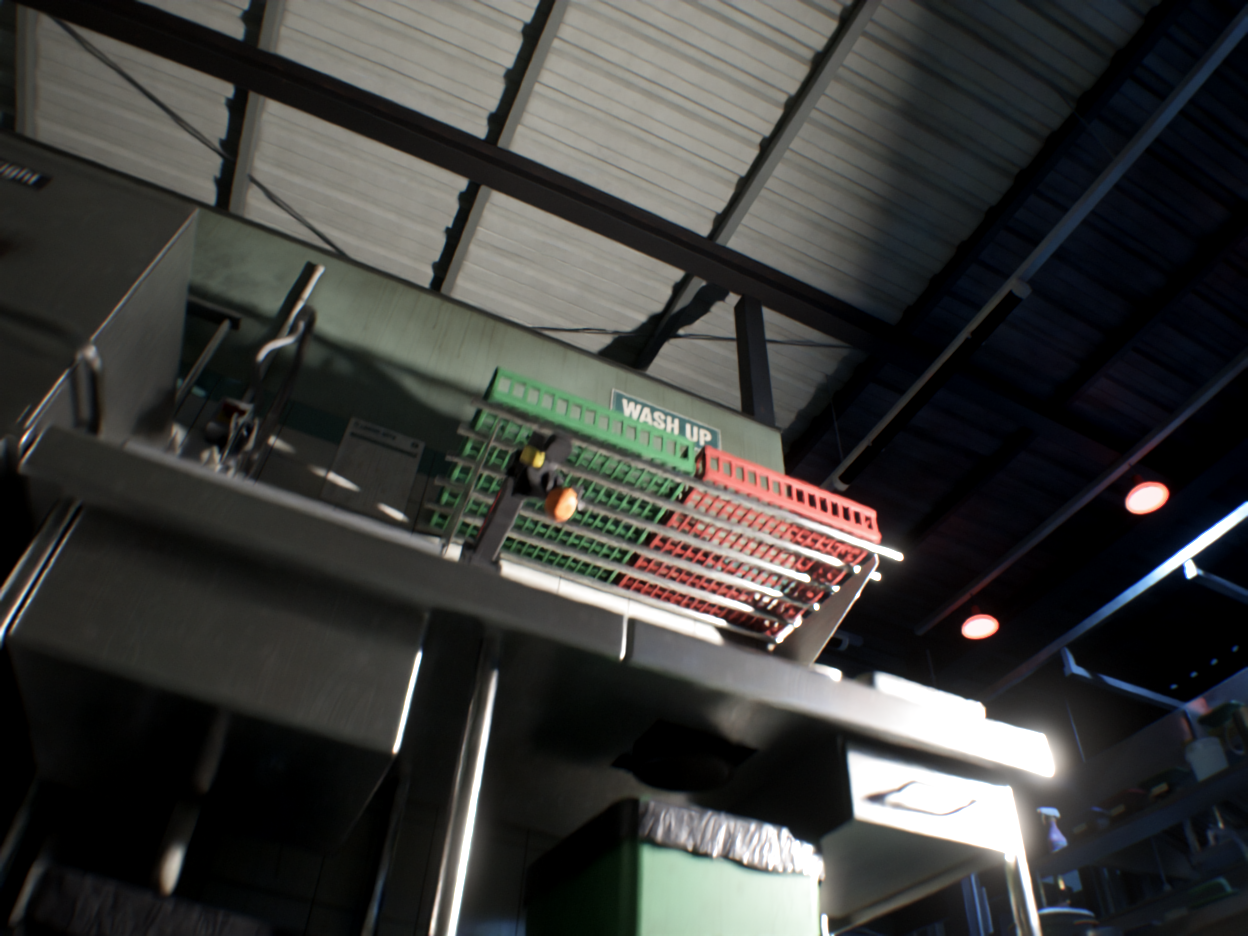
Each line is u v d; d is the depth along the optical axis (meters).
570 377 2.796
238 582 1.126
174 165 3.662
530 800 1.664
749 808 1.569
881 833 1.364
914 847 1.405
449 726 1.459
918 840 1.383
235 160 3.608
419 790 1.664
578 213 3.461
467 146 3.433
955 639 5.881
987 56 3.135
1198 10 2.920
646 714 1.390
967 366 4.095
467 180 3.648
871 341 3.834
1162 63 3.080
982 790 1.431
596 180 3.619
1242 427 4.270
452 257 3.927
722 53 3.207
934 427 4.508
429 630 1.248
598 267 3.928
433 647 1.281
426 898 1.590
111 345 1.262
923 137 3.392
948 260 3.792
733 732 1.420
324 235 3.808
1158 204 3.539
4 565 1.132
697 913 1.130
